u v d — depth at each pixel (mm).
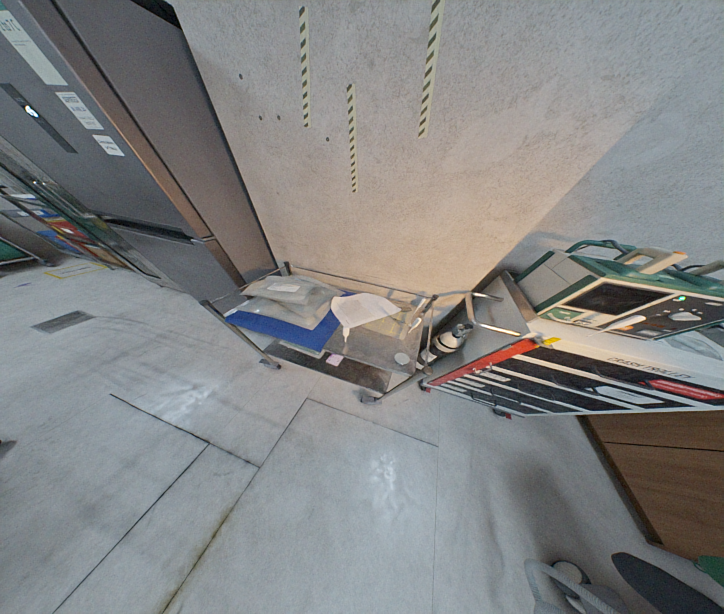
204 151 546
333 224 651
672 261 337
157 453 826
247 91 432
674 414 793
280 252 869
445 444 953
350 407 1062
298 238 760
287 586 591
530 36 276
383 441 940
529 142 358
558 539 723
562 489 847
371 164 470
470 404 1140
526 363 583
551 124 333
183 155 508
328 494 768
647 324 430
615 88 287
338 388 1150
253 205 761
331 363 898
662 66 263
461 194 461
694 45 246
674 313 390
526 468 900
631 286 373
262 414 992
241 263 824
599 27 256
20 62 346
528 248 661
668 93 358
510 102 328
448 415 1074
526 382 681
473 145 386
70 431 862
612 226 541
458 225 522
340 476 817
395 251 660
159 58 408
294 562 628
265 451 865
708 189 434
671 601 402
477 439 985
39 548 607
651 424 841
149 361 1186
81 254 2029
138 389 1041
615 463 894
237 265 810
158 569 595
